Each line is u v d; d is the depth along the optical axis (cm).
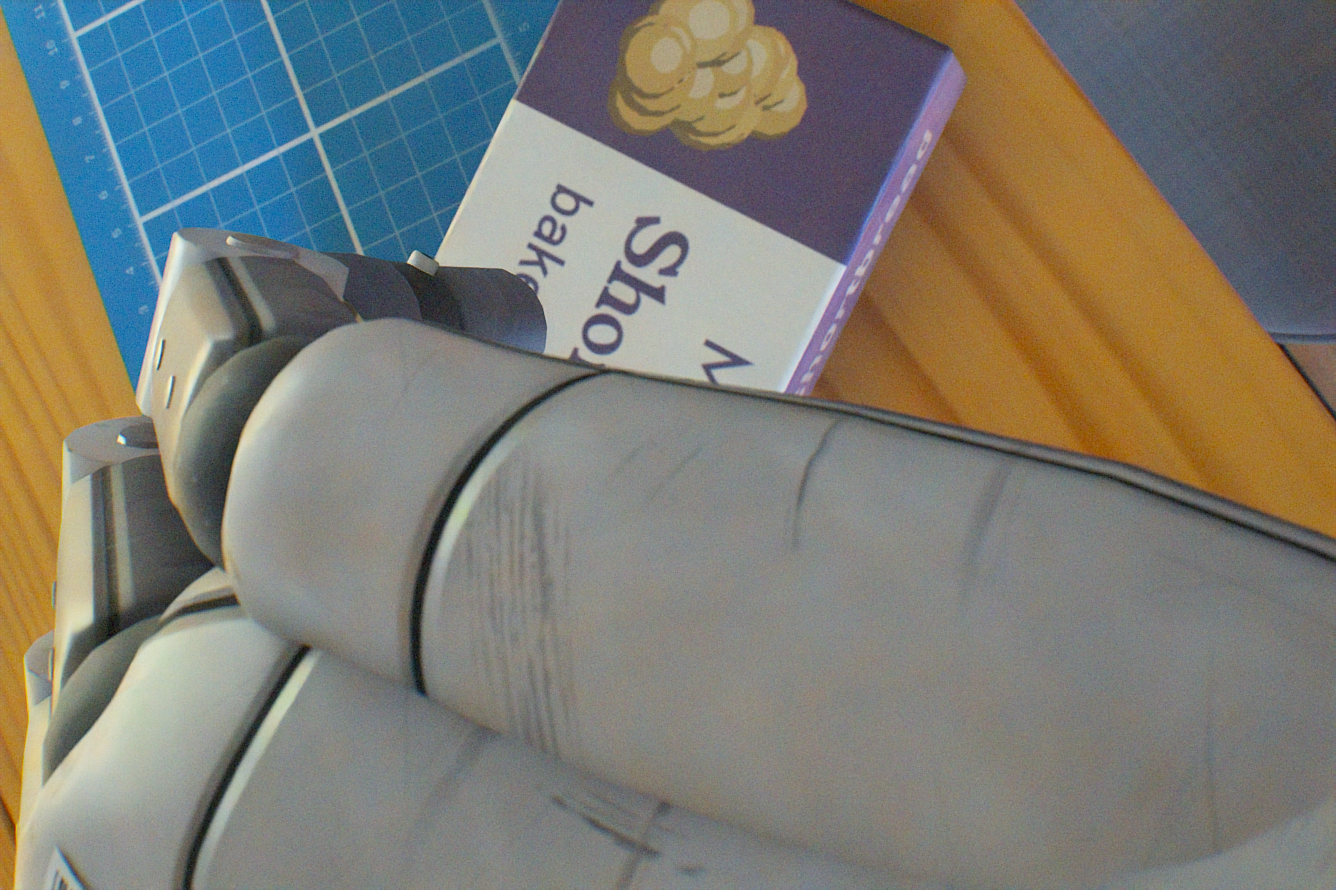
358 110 39.8
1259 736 6.7
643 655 7.8
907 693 7.2
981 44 35.8
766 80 32.9
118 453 14.1
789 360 32.3
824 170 32.4
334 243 39.6
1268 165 57.6
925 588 7.4
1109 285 34.5
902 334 35.7
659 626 7.8
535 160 34.2
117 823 9.0
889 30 32.2
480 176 34.5
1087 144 34.9
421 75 39.3
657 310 33.2
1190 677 6.9
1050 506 7.6
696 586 7.8
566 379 9.0
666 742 7.7
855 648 7.4
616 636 7.9
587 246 33.7
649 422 8.5
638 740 7.8
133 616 10.9
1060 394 34.6
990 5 35.8
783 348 32.4
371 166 39.5
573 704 8.0
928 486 7.8
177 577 11.2
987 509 7.7
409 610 8.5
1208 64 58.6
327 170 39.8
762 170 32.8
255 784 8.7
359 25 40.0
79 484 13.6
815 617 7.5
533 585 8.1
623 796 7.9
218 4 41.2
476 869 8.0
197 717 9.1
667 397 8.7
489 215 34.4
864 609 7.5
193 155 41.0
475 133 38.8
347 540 8.7
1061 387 34.6
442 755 8.4
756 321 32.6
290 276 12.1
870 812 7.2
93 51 42.1
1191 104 58.6
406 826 8.2
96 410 41.5
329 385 9.2
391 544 8.6
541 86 34.3
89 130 41.9
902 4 36.4
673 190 33.3
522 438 8.6
